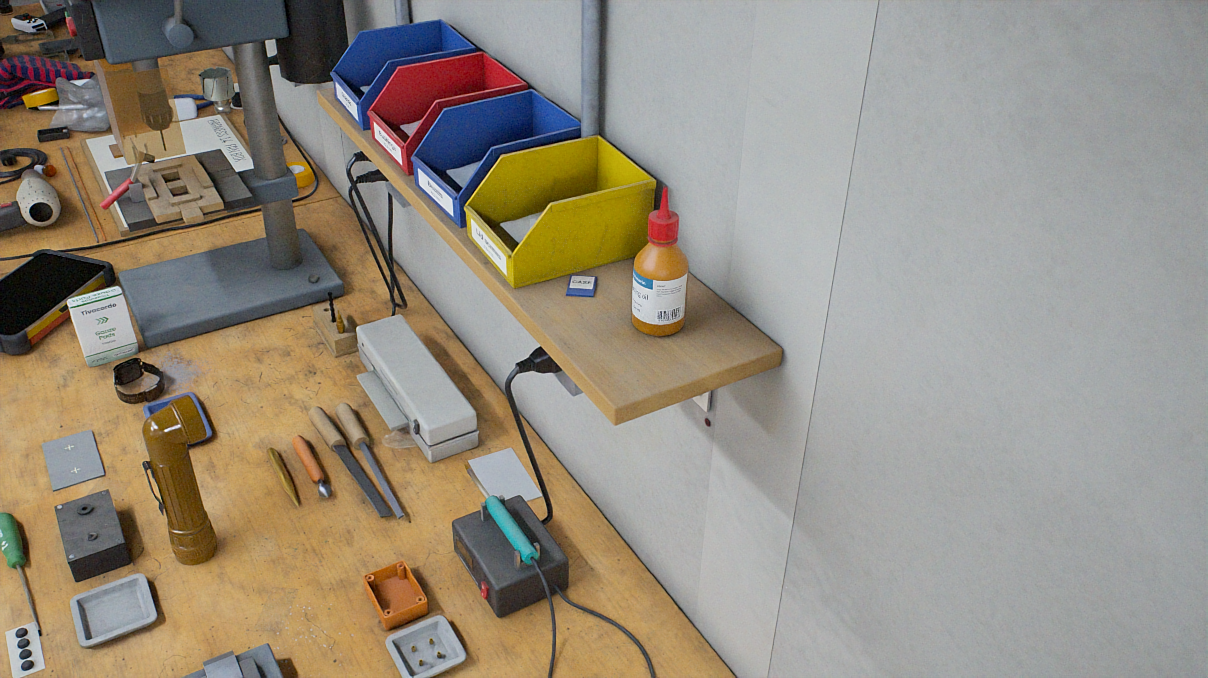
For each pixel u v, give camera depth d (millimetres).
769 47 778
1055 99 581
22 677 1090
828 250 785
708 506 1060
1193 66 509
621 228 955
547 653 1128
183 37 1377
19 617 1153
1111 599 645
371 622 1157
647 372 837
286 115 2178
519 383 1432
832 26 715
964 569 754
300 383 1499
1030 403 657
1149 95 533
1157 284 558
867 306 765
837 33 713
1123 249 570
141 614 1156
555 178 1018
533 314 900
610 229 950
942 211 676
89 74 2361
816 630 950
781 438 911
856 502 844
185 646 1126
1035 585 697
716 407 993
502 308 1409
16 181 1981
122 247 1793
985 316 669
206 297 1623
